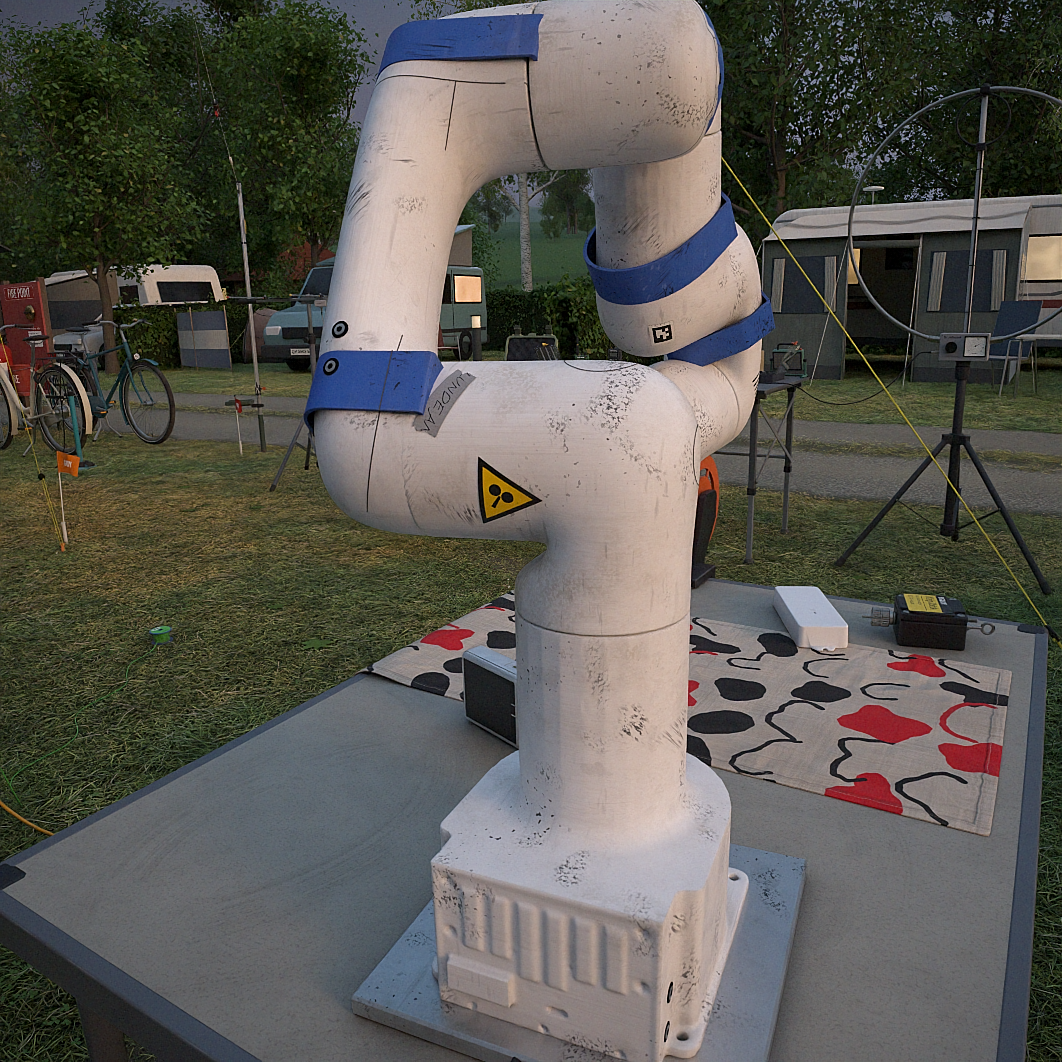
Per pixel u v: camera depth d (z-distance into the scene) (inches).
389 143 15.62
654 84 15.17
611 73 15.22
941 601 31.91
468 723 26.38
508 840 14.87
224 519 175.45
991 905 17.62
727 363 23.73
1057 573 127.81
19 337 329.17
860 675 28.89
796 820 20.91
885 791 21.94
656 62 15.02
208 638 110.09
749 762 23.59
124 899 18.51
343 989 15.92
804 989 15.62
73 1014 49.82
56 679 98.16
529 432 13.30
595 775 14.41
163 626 111.03
